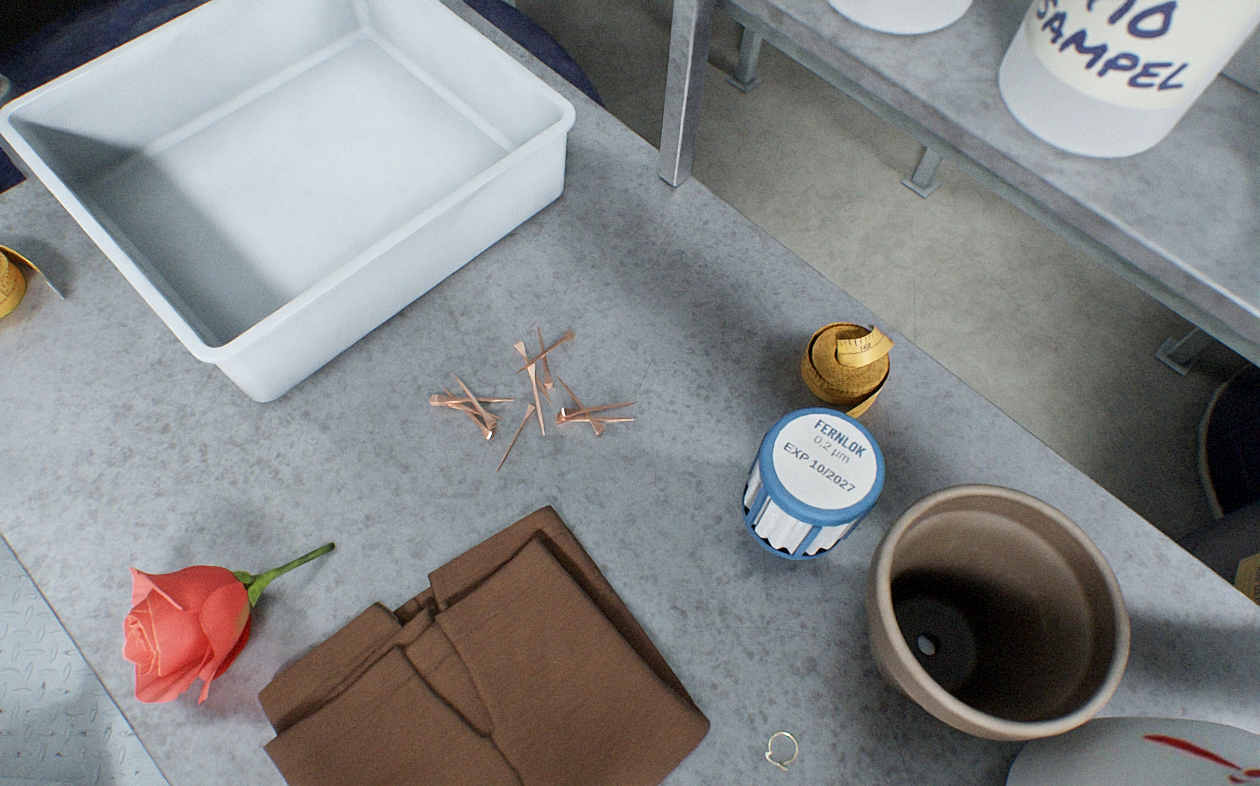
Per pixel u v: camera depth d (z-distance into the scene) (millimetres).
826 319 547
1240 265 267
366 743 405
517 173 523
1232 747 314
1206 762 308
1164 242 270
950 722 352
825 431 409
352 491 481
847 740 426
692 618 452
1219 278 264
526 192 547
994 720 337
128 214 565
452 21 561
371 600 452
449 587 448
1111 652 355
